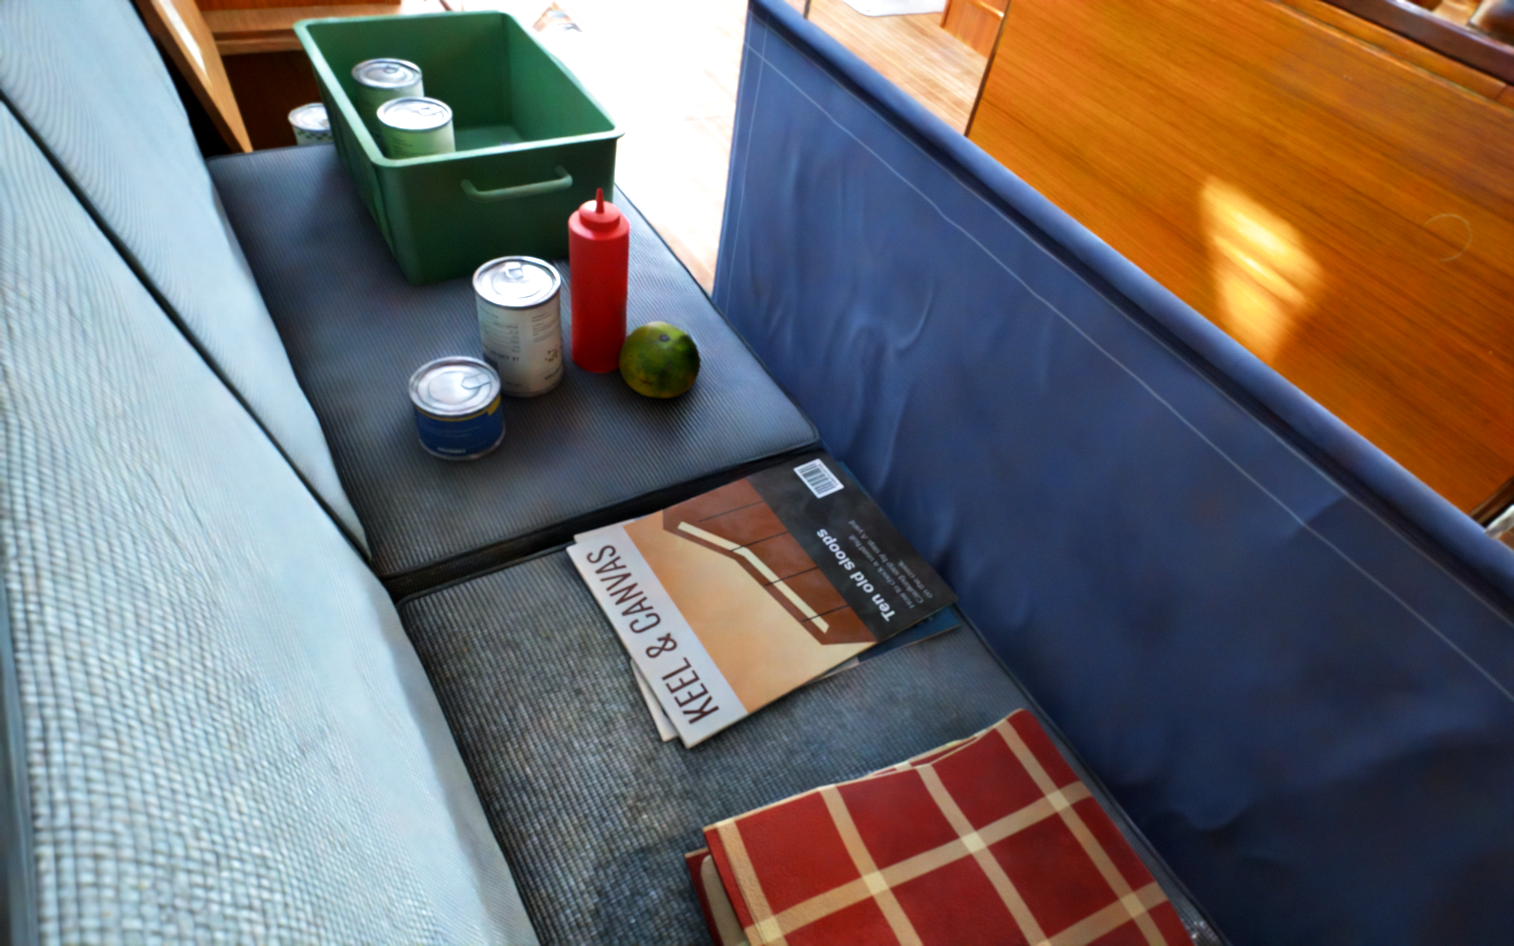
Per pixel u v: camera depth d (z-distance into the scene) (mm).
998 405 678
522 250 955
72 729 163
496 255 942
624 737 606
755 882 495
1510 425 1107
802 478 796
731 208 971
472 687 621
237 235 953
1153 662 614
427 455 764
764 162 878
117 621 196
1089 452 610
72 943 139
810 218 834
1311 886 550
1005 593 739
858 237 777
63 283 277
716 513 752
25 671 165
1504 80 1034
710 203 1976
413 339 865
